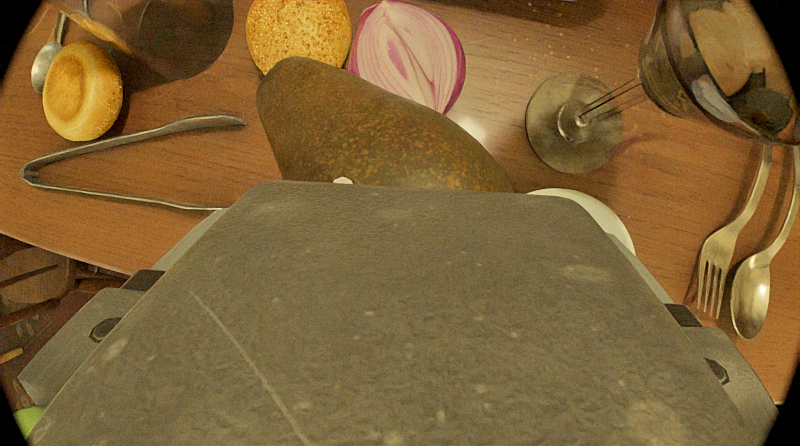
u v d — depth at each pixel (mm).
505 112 251
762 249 238
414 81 213
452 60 196
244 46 256
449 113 253
